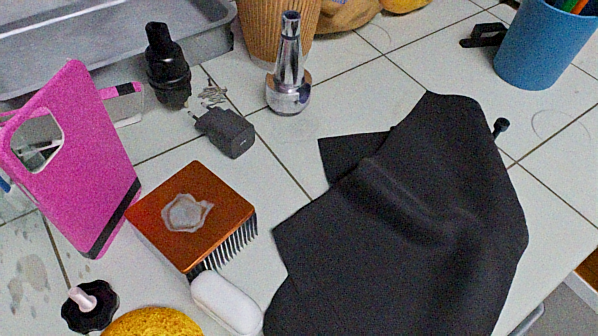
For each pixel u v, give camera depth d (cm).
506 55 45.8
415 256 32.4
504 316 30.3
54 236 32.2
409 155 37.6
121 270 30.9
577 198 37.5
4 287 29.5
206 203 29.7
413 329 28.9
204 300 25.7
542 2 39.6
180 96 38.7
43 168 22.8
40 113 30.4
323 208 34.3
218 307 25.3
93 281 29.2
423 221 31.4
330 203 34.6
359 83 45.6
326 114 42.3
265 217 34.4
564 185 38.3
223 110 38.9
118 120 39.5
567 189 38.1
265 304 29.9
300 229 33.1
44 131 35.0
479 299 29.0
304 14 39.6
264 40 41.9
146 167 36.9
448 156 38.9
